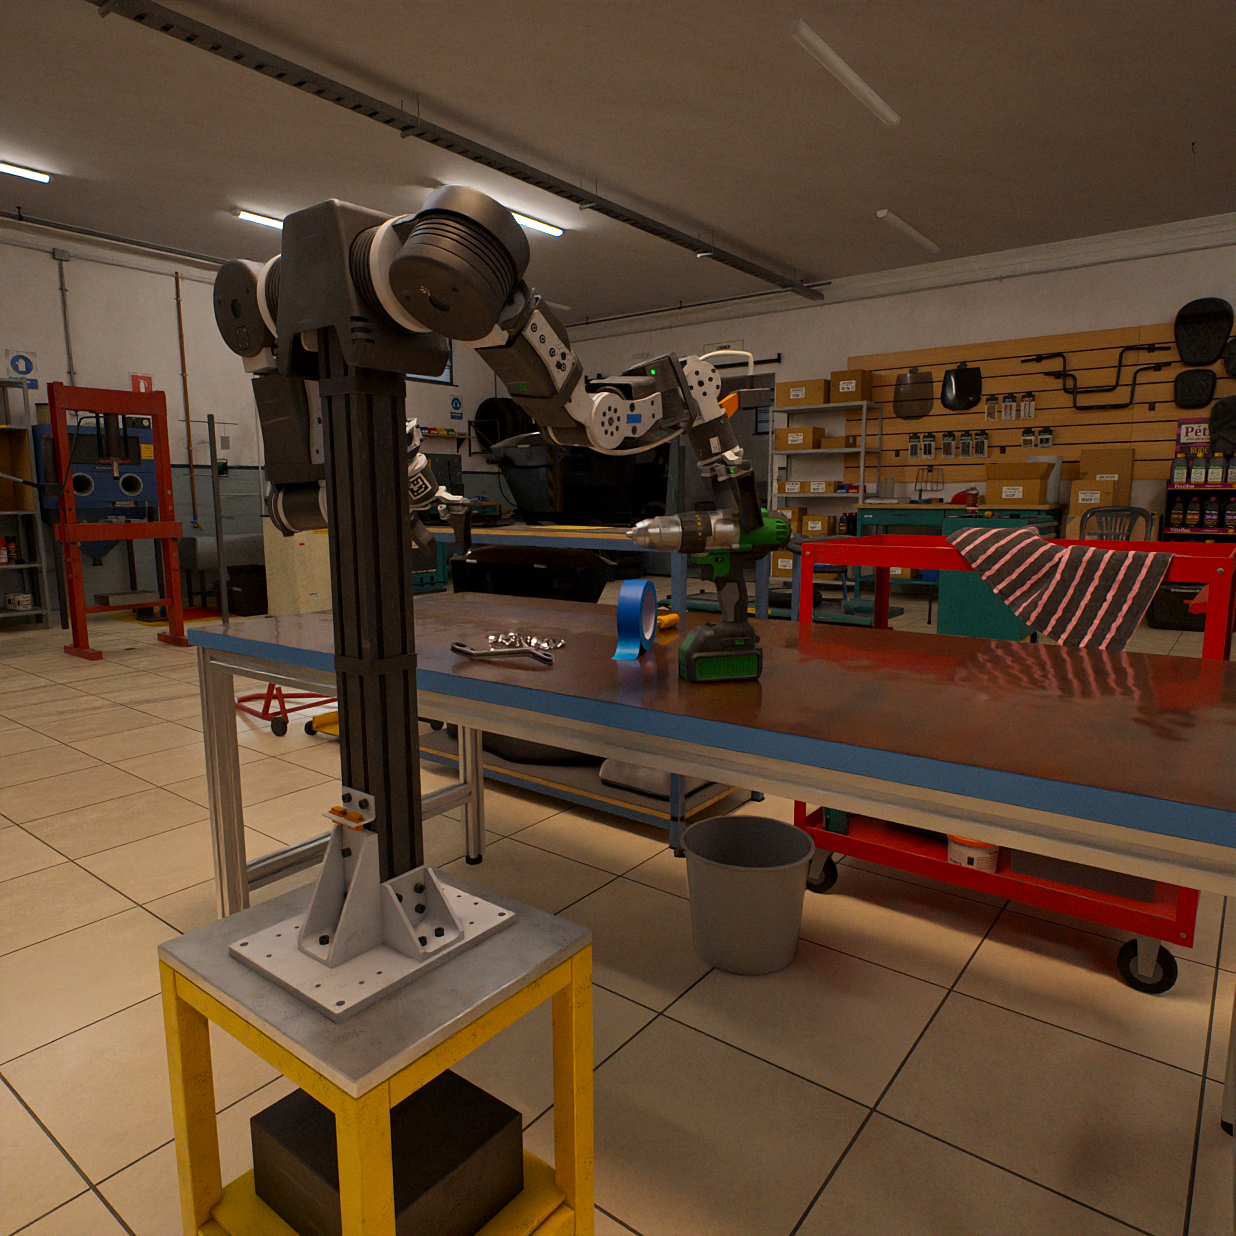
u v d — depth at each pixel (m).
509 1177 0.971
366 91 4.284
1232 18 3.660
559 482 2.732
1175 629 5.858
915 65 4.050
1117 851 0.723
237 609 6.798
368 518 0.851
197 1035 0.942
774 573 8.568
